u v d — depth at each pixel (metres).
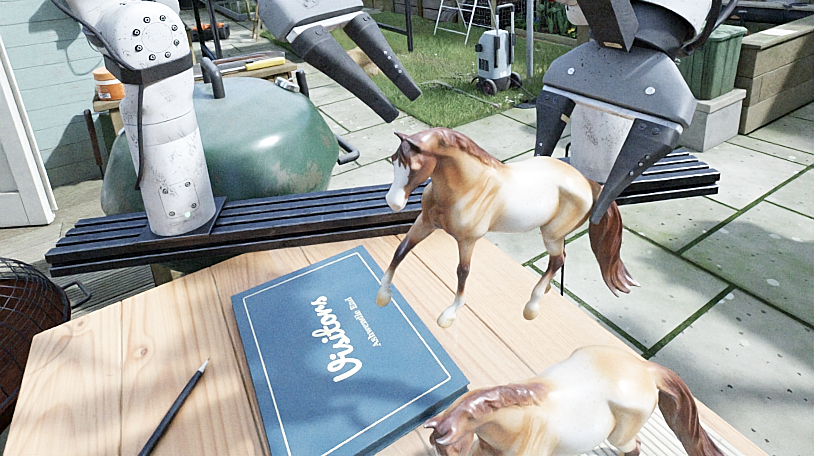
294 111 0.961
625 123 0.690
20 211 2.121
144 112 0.611
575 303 1.469
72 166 2.521
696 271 1.565
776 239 1.693
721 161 2.240
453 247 0.668
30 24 2.304
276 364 0.487
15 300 1.199
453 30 5.445
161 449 0.430
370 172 2.398
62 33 2.375
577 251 1.701
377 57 0.375
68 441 0.446
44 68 2.368
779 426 1.098
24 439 0.453
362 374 0.468
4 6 2.242
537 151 0.377
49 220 2.142
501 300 0.565
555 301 0.557
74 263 0.673
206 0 3.714
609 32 0.336
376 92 0.318
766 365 1.238
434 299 0.575
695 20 0.342
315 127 0.983
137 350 0.536
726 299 1.446
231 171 0.826
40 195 2.100
